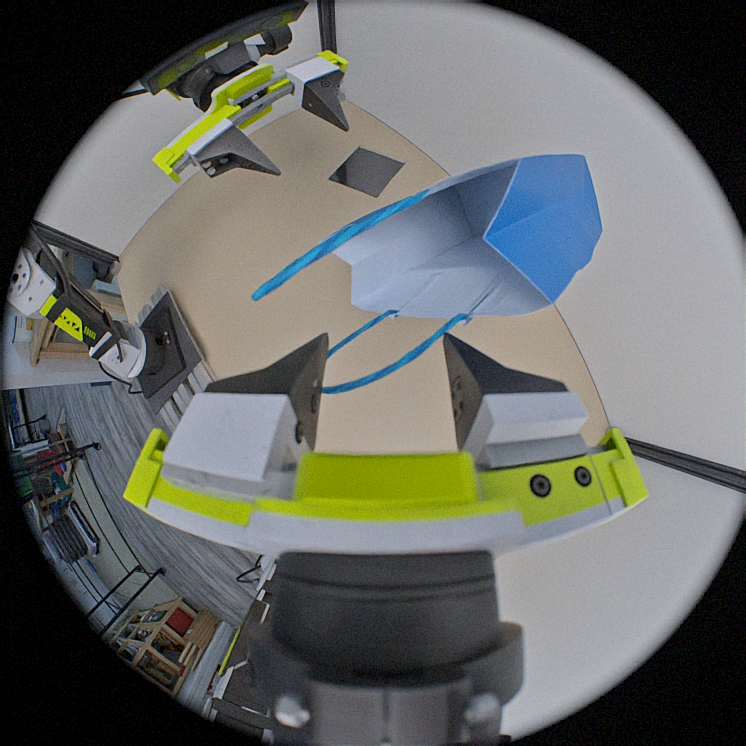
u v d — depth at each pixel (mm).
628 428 431
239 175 422
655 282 211
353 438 462
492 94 198
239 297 438
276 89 98
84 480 1077
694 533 126
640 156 102
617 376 404
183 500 56
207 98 76
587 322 415
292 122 421
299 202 437
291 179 433
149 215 396
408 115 365
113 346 232
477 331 470
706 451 182
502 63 126
